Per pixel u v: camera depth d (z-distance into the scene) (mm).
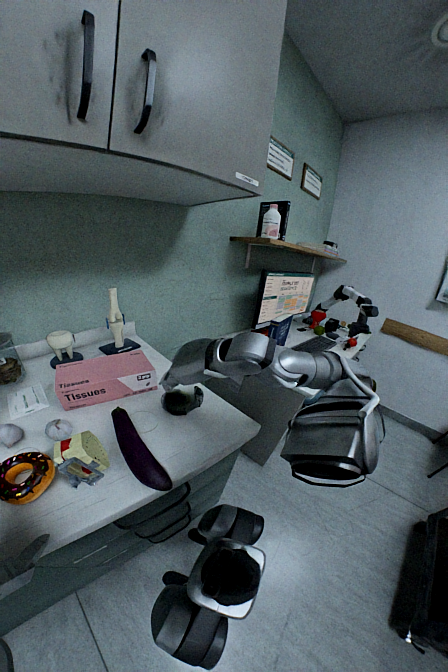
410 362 1293
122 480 264
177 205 640
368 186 1081
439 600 276
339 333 1376
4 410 338
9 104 112
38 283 482
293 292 1121
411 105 600
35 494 192
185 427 392
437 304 1055
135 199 540
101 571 372
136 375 441
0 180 249
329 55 448
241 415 437
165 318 861
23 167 222
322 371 268
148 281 729
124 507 223
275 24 183
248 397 997
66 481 239
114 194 476
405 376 1341
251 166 395
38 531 159
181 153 288
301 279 1119
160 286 773
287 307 1150
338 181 1209
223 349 295
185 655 114
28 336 522
